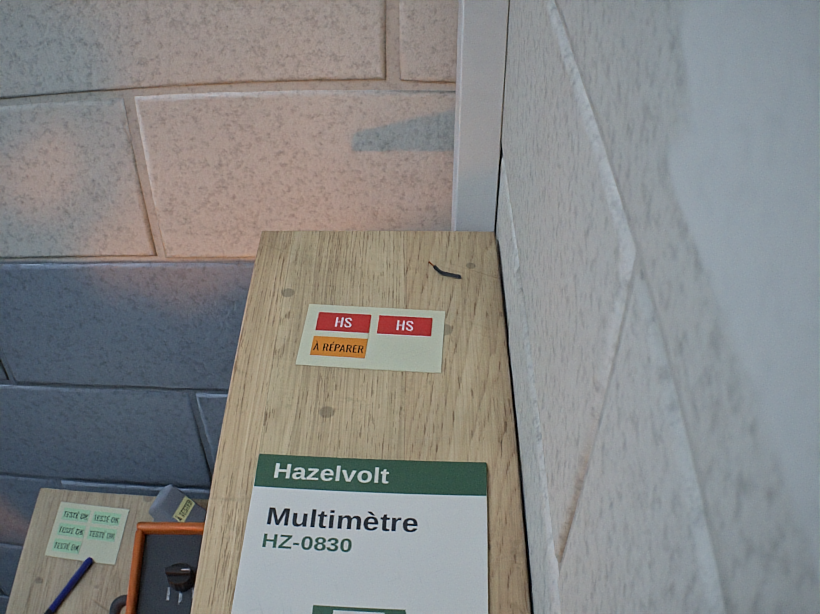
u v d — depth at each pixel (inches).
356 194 34.85
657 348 10.32
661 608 9.32
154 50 30.53
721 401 7.76
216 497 21.54
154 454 46.07
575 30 14.84
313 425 23.39
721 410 7.75
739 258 7.20
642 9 10.28
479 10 25.08
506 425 23.40
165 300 38.60
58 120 32.39
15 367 41.68
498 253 29.71
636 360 11.14
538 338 19.94
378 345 25.62
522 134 22.72
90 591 40.11
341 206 35.23
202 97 31.89
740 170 7.13
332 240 29.32
